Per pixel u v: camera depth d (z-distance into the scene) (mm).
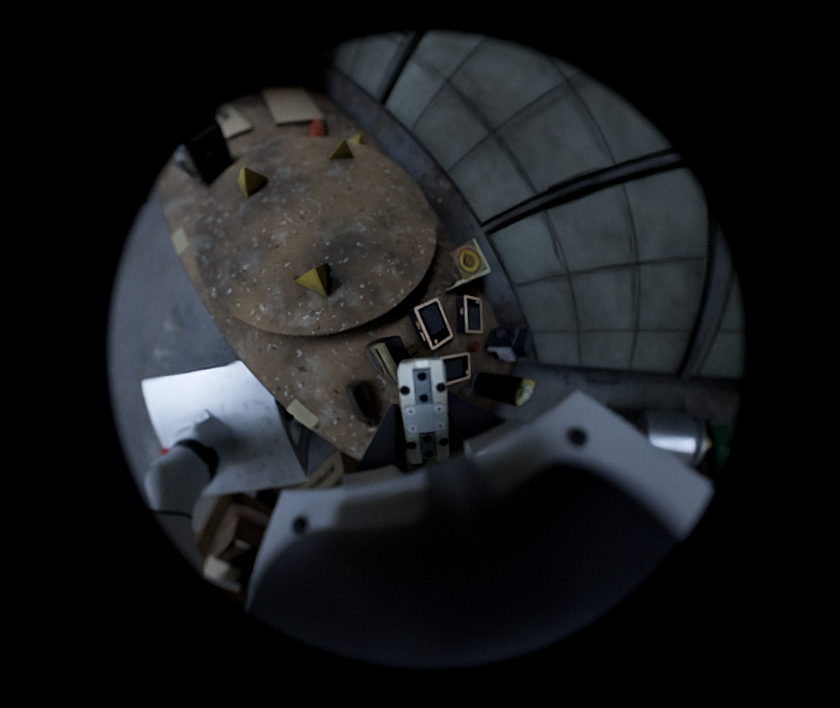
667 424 95
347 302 243
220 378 227
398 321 346
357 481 56
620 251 163
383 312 279
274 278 173
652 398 188
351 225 231
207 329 465
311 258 203
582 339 360
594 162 91
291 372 232
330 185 193
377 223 258
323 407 264
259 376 198
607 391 309
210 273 107
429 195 350
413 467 378
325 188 190
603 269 215
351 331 293
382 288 275
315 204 188
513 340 426
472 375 482
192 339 398
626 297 203
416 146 238
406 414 87
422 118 170
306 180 165
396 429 89
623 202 102
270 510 469
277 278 176
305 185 167
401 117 178
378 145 262
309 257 201
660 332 161
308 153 147
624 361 278
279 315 184
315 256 206
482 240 375
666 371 171
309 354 251
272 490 638
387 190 259
